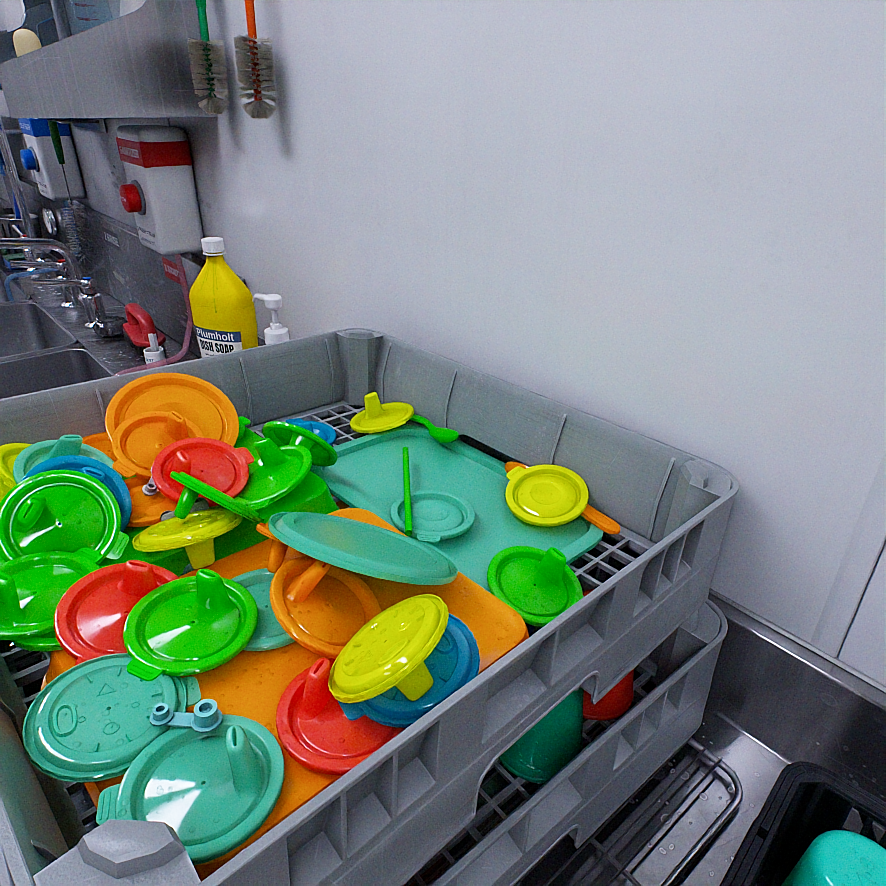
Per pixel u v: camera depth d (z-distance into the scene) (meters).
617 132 0.520
